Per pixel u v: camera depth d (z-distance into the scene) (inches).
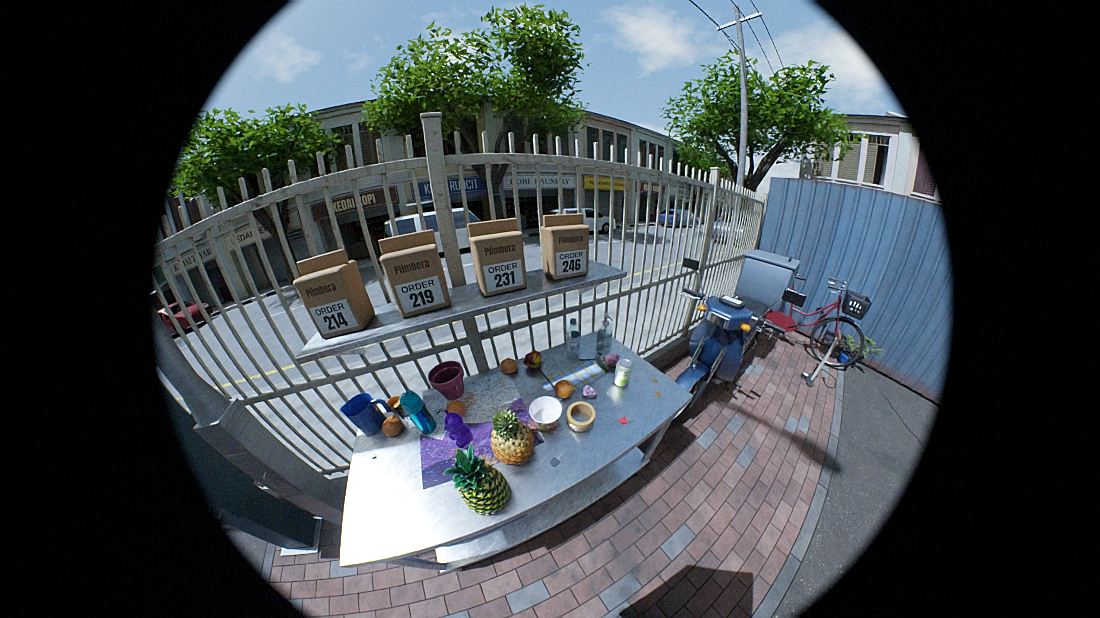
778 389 58.44
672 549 27.16
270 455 15.32
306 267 16.03
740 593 14.84
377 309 25.09
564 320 45.90
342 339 18.29
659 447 50.42
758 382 63.92
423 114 19.62
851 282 56.70
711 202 57.98
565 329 47.11
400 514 14.92
